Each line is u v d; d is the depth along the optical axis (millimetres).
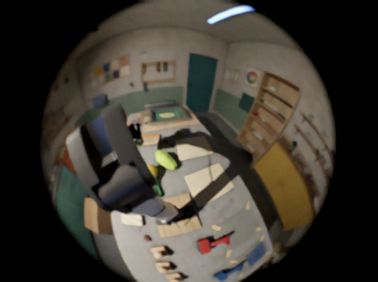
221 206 364
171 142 676
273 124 1185
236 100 2047
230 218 308
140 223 250
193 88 2337
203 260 131
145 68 1369
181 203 366
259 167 1258
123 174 71
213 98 2711
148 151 595
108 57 675
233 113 2316
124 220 234
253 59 943
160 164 531
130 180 73
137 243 168
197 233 260
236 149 1880
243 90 1693
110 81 1179
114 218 229
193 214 328
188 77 2018
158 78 1731
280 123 1010
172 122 854
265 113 1317
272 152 968
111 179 63
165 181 455
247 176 1375
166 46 1124
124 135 73
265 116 1339
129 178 73
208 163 563
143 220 278
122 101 1742
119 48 660
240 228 251
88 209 354
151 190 94
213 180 466
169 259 132
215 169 520
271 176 975
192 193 408
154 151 600
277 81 728
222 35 865
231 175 502
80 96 765
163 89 2004
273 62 549
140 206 93
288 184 596
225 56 1587
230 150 1845
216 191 418
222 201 384
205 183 452
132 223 237
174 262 119
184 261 128
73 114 656
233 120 2393
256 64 963
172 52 1299
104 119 59
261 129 1526
